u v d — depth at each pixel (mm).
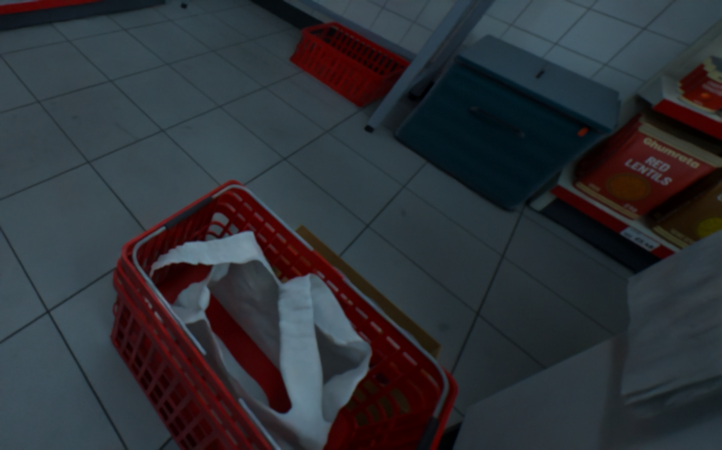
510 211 1384
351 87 1874
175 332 569
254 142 1408
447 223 1284
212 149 1333
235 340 785
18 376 729
